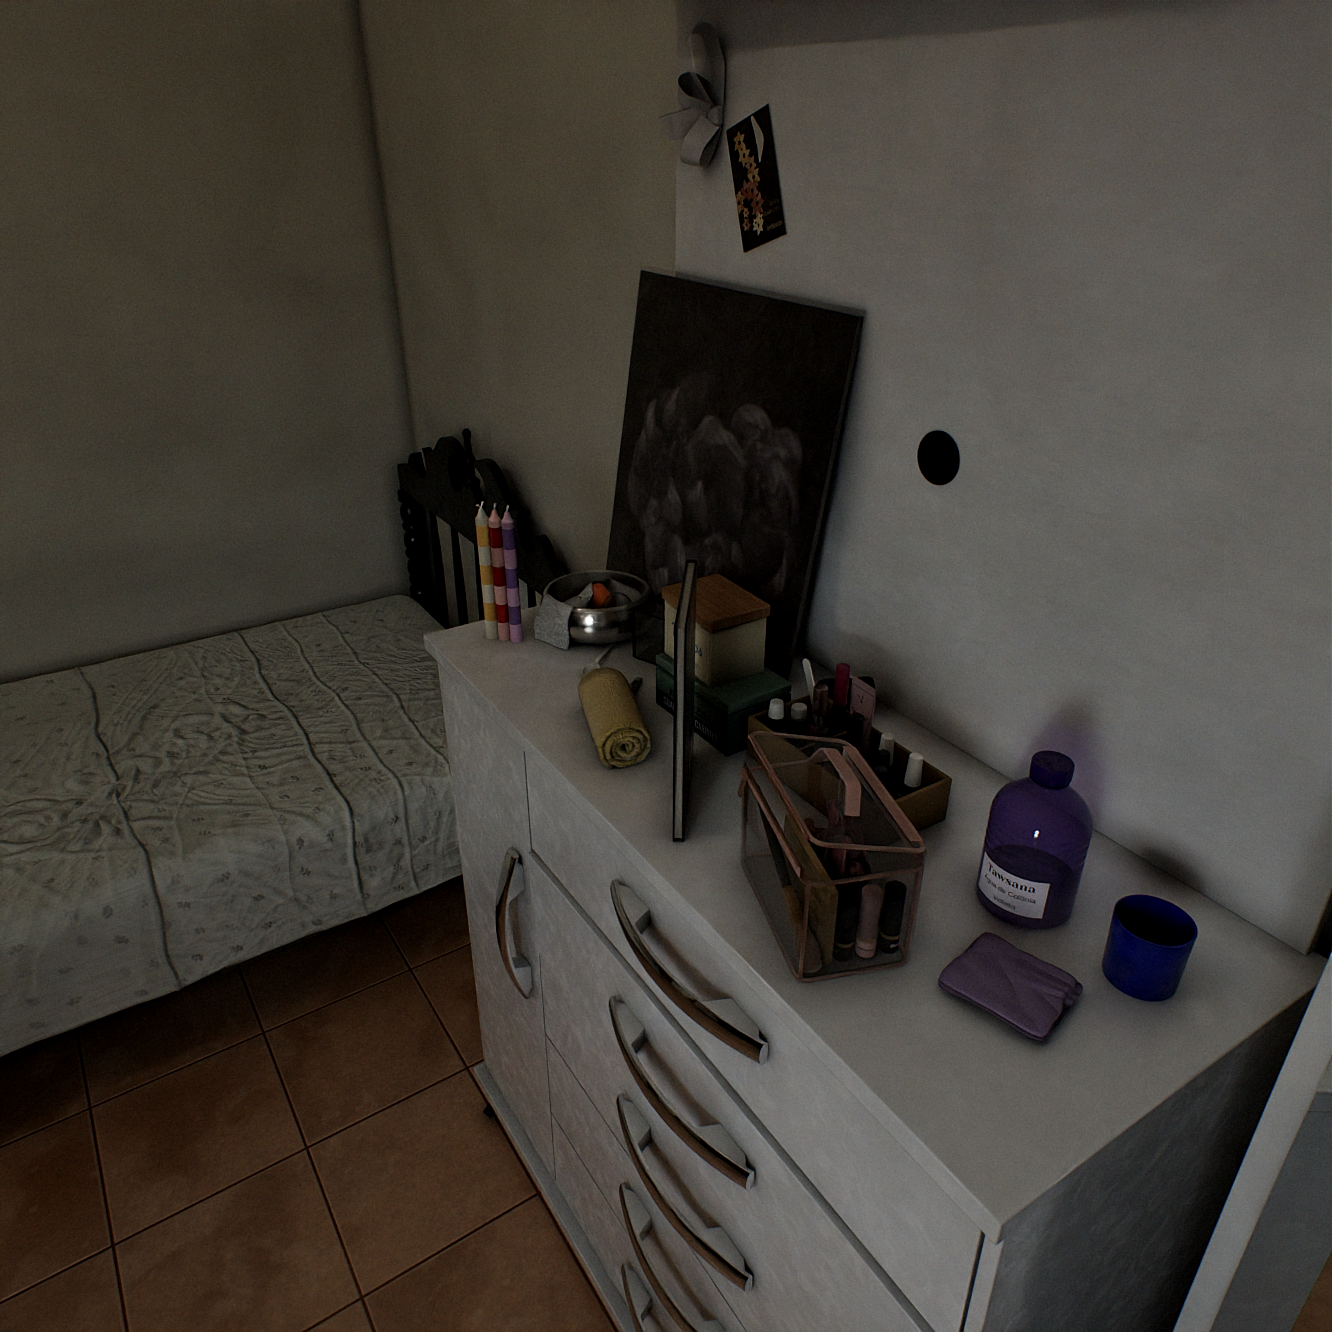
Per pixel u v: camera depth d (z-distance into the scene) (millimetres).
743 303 1358
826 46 1142
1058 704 1105
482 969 1794
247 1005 2213
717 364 1419
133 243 2282
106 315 2308
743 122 1283
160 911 1863
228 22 2220
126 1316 1658
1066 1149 770
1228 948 955
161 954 1903
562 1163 1678
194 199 2311
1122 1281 969
